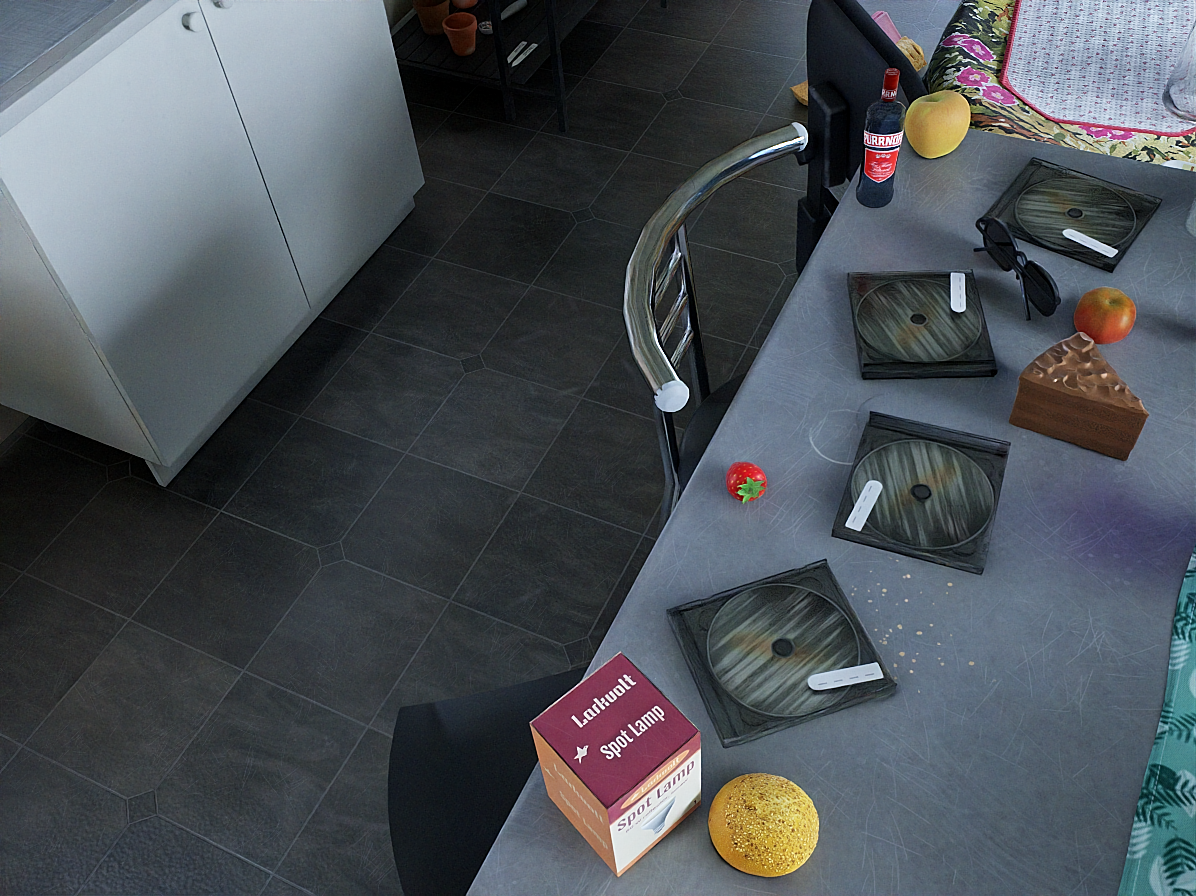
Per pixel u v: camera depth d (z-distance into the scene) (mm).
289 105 2184
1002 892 772
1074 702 856
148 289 1993
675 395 1058
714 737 859
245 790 1836
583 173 2823
